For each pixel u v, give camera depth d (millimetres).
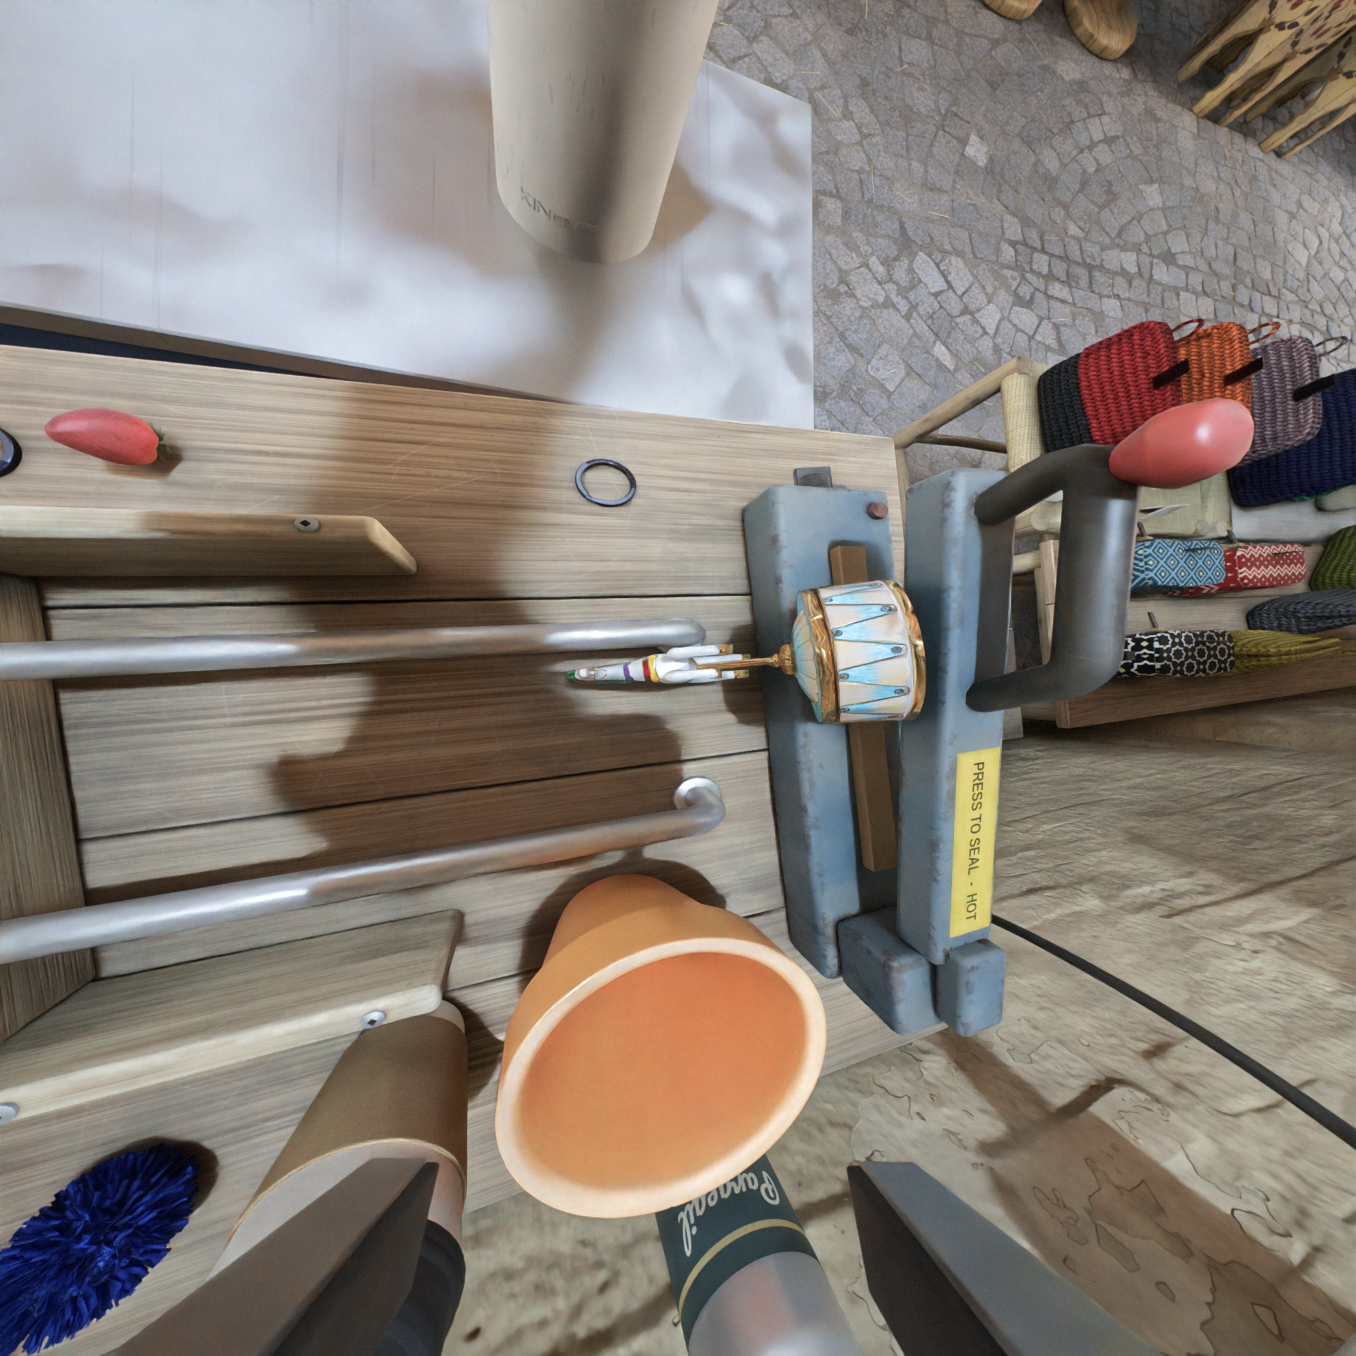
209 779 180
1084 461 122
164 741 176
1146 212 1633
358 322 225
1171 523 927
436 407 206
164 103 204
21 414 165
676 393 274
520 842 176
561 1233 204
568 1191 128
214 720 181
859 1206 51
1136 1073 262
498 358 244
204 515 134
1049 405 783
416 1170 52
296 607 189
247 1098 182
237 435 184
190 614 179
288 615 188
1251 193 1832
